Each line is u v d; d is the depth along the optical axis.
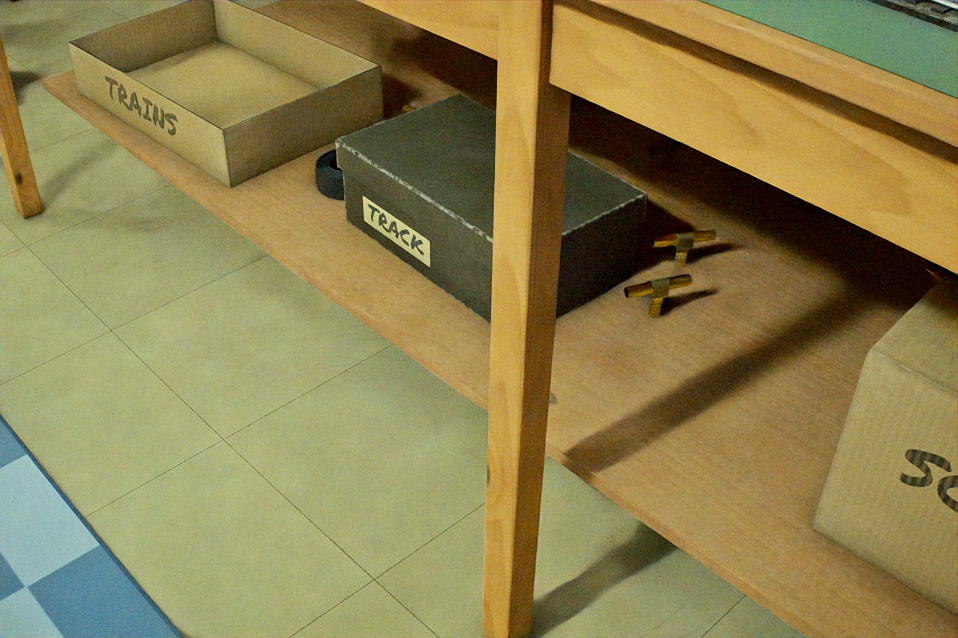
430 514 1.266
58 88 1.691
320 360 1.490
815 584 0.910
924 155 0.526
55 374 1.459
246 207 1.396
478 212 1.166
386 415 1.402
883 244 1.339
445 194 1.196
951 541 0.847
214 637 1.119
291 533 1.239
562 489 1.299
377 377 1.462
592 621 1.142
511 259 0.805
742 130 0.608
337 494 1.290
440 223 1.188
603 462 1.032
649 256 1.311
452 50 1.796
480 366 1.145
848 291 1.257
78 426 1.376
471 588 1.178
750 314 1.219
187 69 1.732
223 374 1.464
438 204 1.179
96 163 1.931
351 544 1.228
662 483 1.009
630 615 1.148
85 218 1.781
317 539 1.233
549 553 1.219
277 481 1.306
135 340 1.521
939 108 0.465
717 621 1.140
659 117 0.652
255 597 1.164
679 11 0.553
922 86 0.478
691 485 1.007
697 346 1.173
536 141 0.732
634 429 1.068
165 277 1.644
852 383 1.123
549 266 0.814
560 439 1.057
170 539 1.227
